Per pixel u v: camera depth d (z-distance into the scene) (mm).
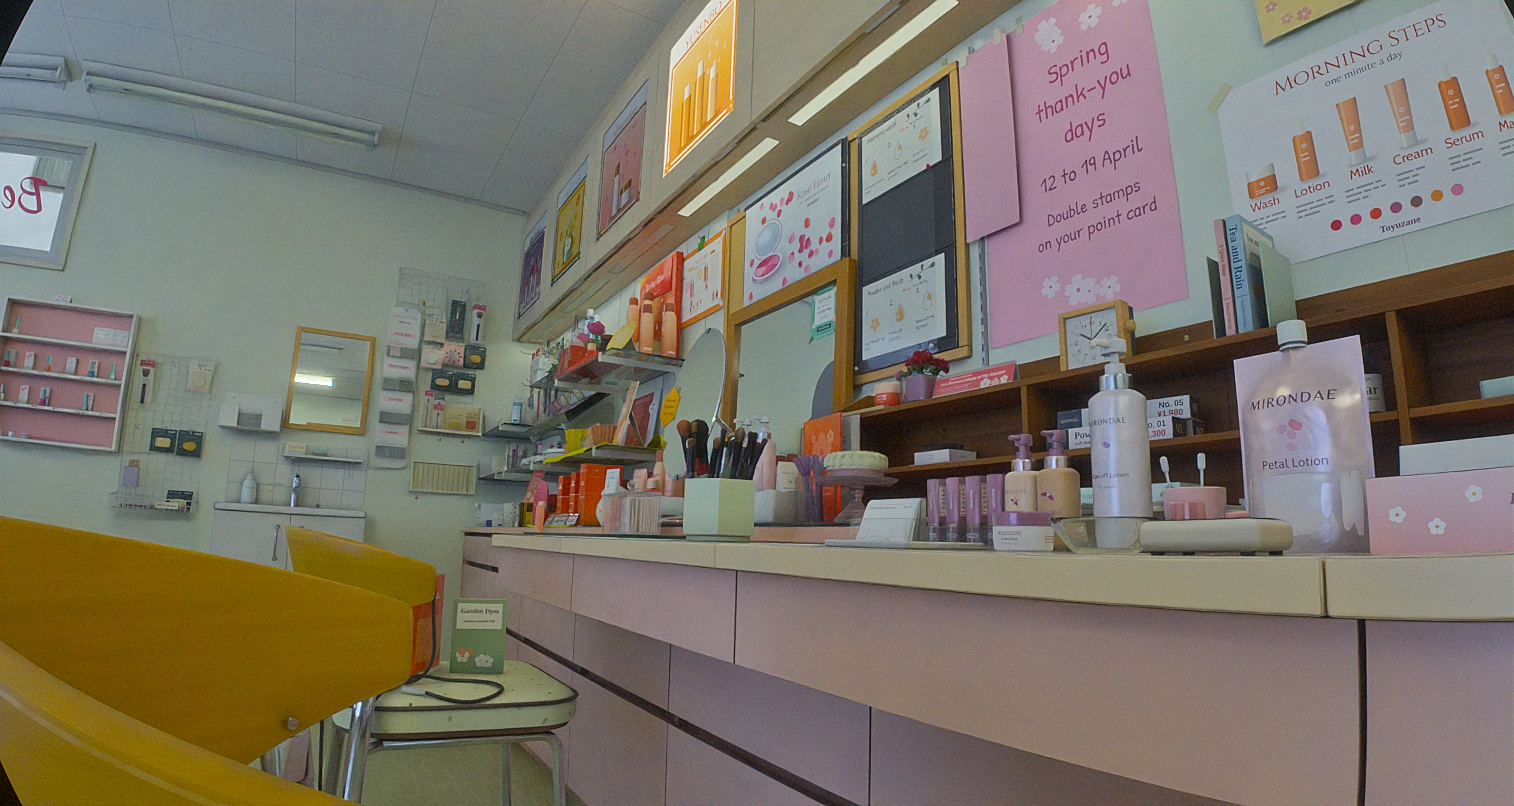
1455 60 707
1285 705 356
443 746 1190
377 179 3547
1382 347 762
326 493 3256
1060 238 1196
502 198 3807
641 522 1440
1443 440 699
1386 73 781
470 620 1427
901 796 879
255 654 454
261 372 3172
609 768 1676
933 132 1464
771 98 1689
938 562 552
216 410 3050
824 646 699
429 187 3677
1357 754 322
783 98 1665
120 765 105
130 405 2858
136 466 2822
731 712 1241
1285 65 895
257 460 3114
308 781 458
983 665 535
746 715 1200
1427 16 732
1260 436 524
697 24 2153
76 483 2702
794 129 1795
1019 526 609
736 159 1947
